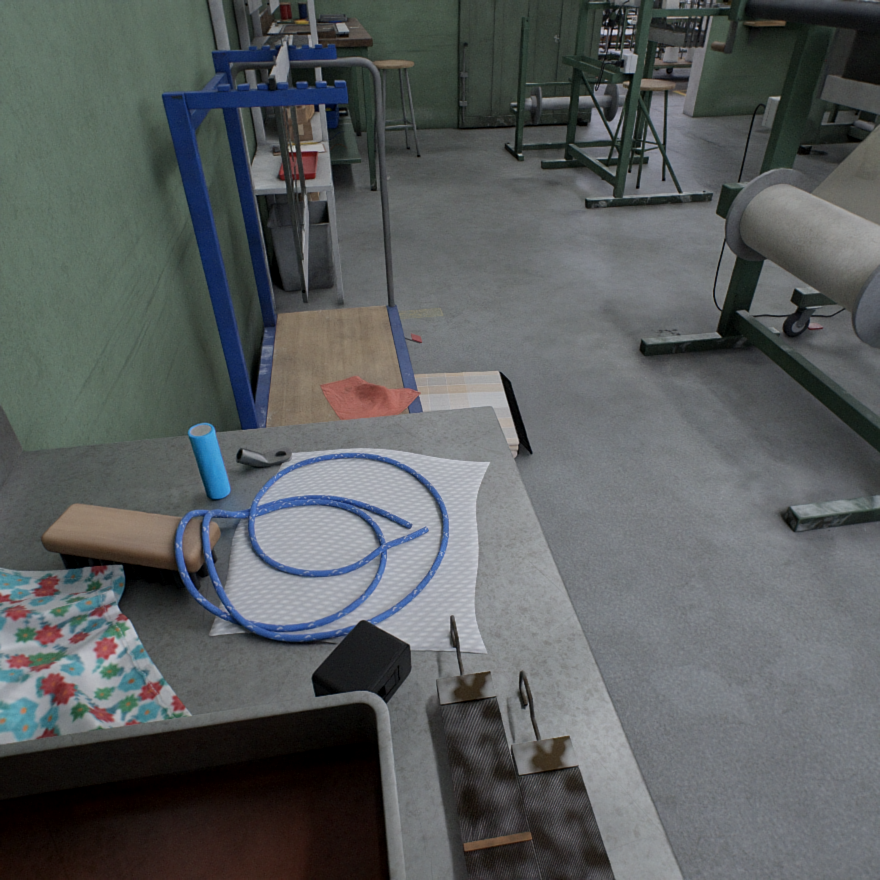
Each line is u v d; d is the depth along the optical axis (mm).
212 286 1399
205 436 538
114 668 439
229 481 599
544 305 2762
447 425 668
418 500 574
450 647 450
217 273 1384
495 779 367
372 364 2039
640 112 4200
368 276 3039
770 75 5938
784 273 3018
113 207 1024
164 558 472
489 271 3073
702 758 1187
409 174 4507
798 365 2035
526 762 372
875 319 1524
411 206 3911
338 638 457
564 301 2793
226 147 2183
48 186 800
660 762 1182
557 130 5641
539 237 3447
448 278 3010
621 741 395
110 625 459
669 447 1947
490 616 472
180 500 578
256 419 1625
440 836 353
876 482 1807
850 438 1974
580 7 4047
